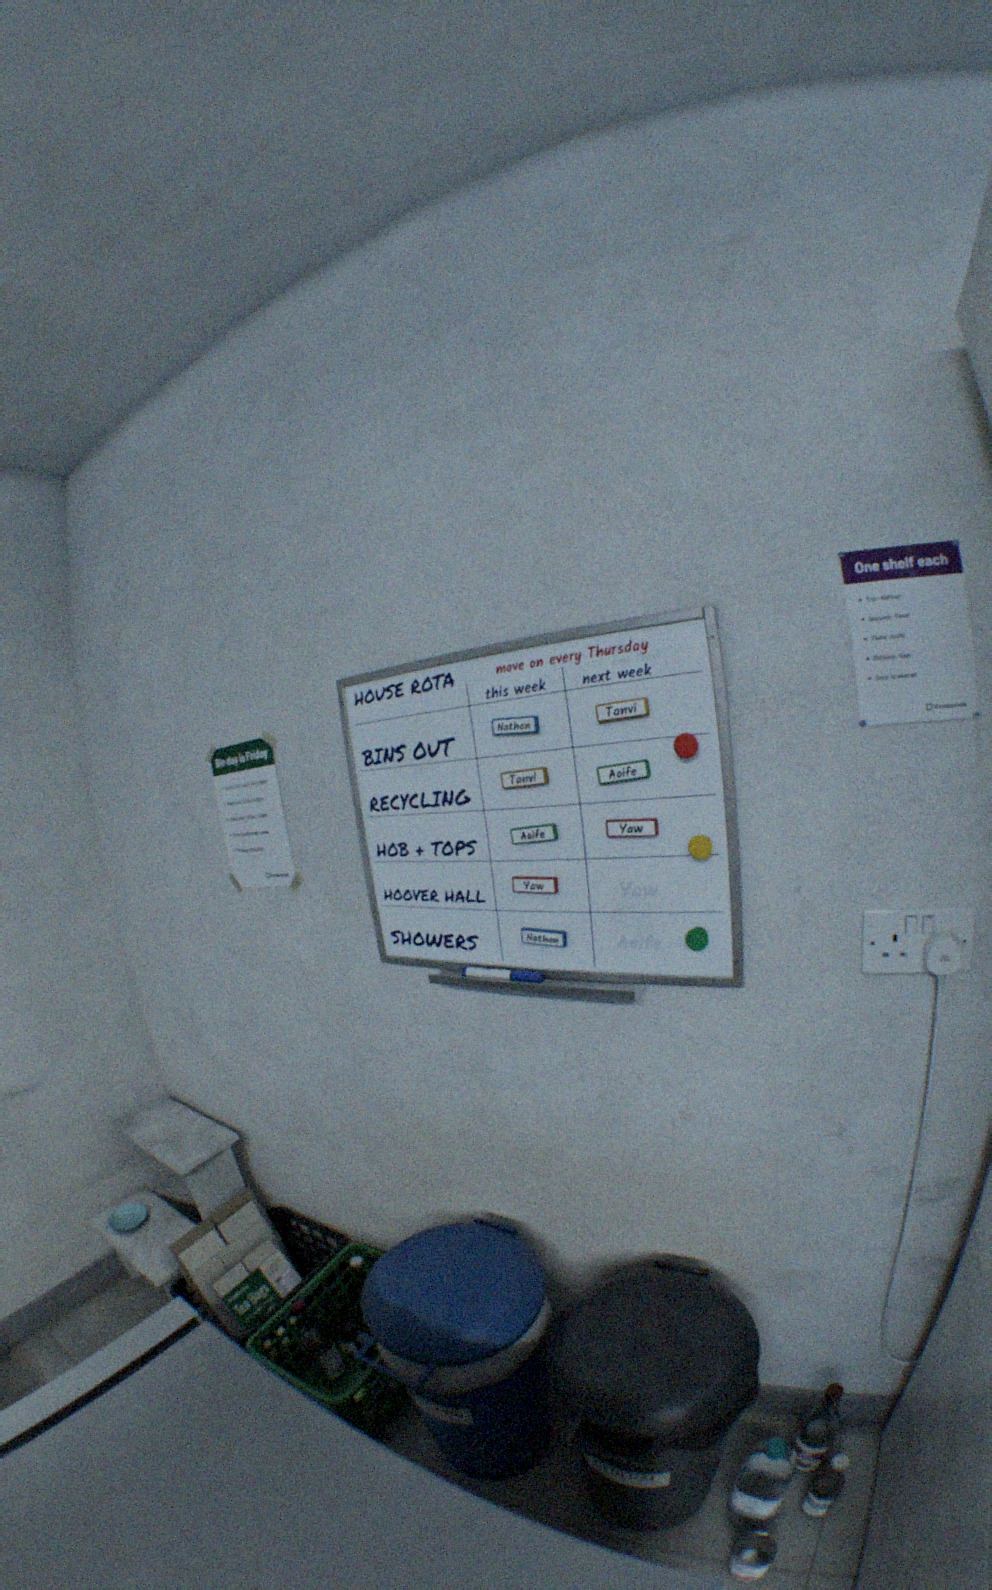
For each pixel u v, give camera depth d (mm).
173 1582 184
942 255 458
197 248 742
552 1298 1069
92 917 1509
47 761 1409
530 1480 796
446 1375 701
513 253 719
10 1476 230
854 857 688
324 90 466
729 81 463
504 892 924
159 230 666
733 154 531
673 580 732
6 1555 152
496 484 816
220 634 1144
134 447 1213
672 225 607
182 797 1298
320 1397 855
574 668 807
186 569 1169
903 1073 691
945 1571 214
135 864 1465
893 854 664
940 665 598
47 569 1381
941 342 501
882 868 673
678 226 604
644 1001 858
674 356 661
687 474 693
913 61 322
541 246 697
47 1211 1234
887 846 666
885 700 637
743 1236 842
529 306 731
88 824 1516
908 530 584
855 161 458
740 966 767
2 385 904
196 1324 474
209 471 1092
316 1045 1230
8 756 1309
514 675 850
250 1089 1405
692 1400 556
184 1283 1159
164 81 364
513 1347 741
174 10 253
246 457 1036
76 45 246
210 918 1329
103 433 1257
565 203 661
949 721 605
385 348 852
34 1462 256
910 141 405
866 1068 716
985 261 314
